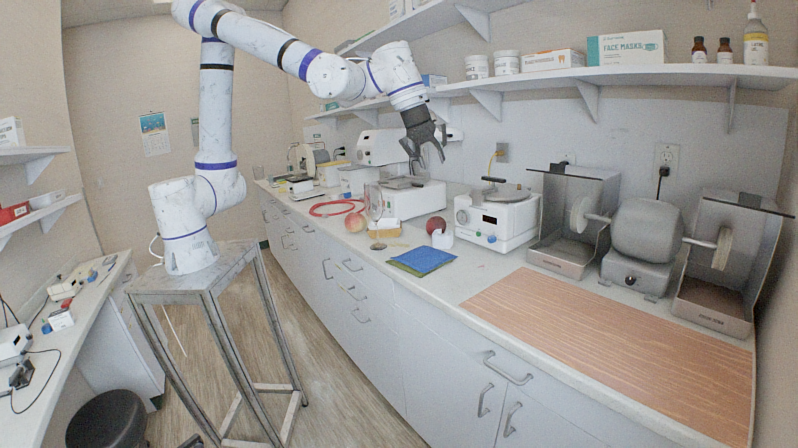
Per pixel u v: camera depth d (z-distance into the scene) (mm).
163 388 1238
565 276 698
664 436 283
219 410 1264
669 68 441
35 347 553
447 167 1410
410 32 1218
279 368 1593
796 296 260
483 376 647
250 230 3300
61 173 1192
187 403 869
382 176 1895
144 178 2475
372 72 697
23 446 267
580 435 441
